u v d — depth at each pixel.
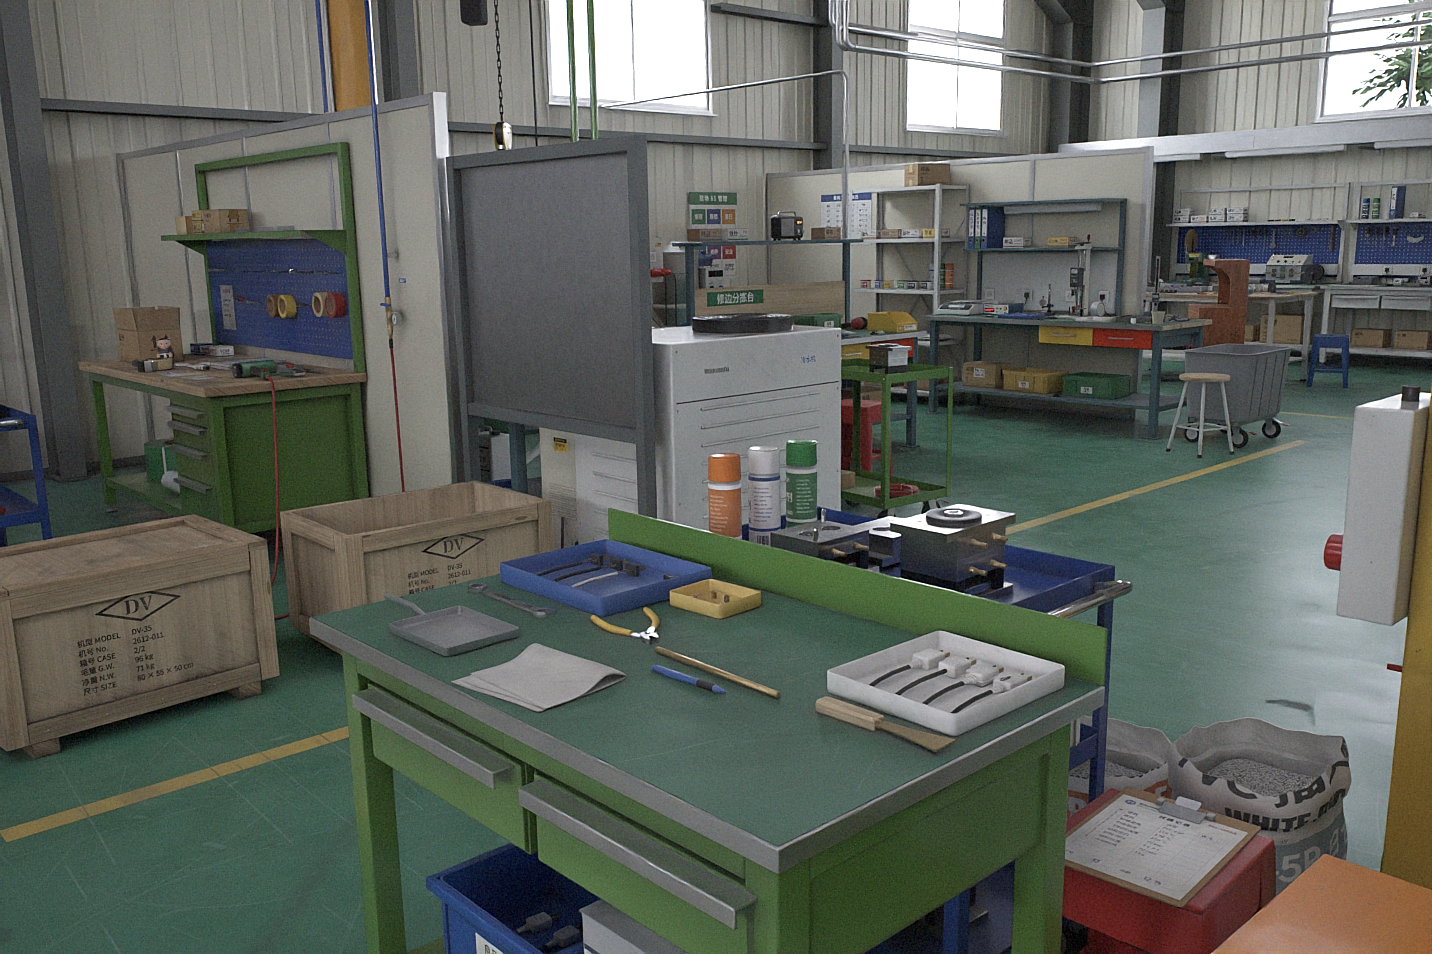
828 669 1.673
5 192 7.281
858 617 1.901
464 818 3.012
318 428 5.596
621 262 4.214
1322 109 12.755
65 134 7.456
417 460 5.411
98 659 3.511
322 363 5.976
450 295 5.029
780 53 11.430
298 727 3.600
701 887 1.295
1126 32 14.170
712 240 7.453
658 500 4.384
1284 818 2.112
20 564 3.633
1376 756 3.271
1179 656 4.064
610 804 1.452
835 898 1.333
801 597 1.983
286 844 2.898
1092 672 1.599
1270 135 12.565
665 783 1.332
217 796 3.157
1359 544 2.008
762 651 1.750
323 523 4.418
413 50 8.623
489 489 4.714
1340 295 12.185
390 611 1.972
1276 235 13.225
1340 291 12.187
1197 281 13.553
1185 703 3.660
